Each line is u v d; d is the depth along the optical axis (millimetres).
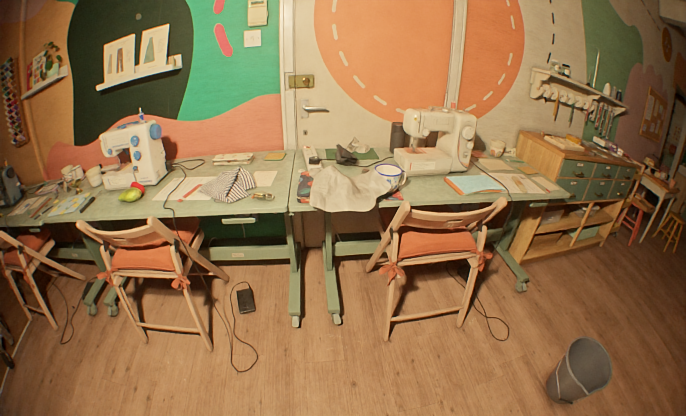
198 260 1121
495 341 1197
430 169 1148
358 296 1498
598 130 1635
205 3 945
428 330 1293
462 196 1020
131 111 1147
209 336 1182
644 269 1495
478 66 1311
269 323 1303
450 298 1479
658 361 724
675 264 1446
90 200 873
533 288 1502
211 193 963
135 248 926
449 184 1103
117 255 890
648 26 1024
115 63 946
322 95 1322
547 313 1311
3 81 536
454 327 1301
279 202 937
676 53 1118
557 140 1375
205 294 1422
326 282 1416
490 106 1454
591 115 1501
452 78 1329
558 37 1205
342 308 1420
